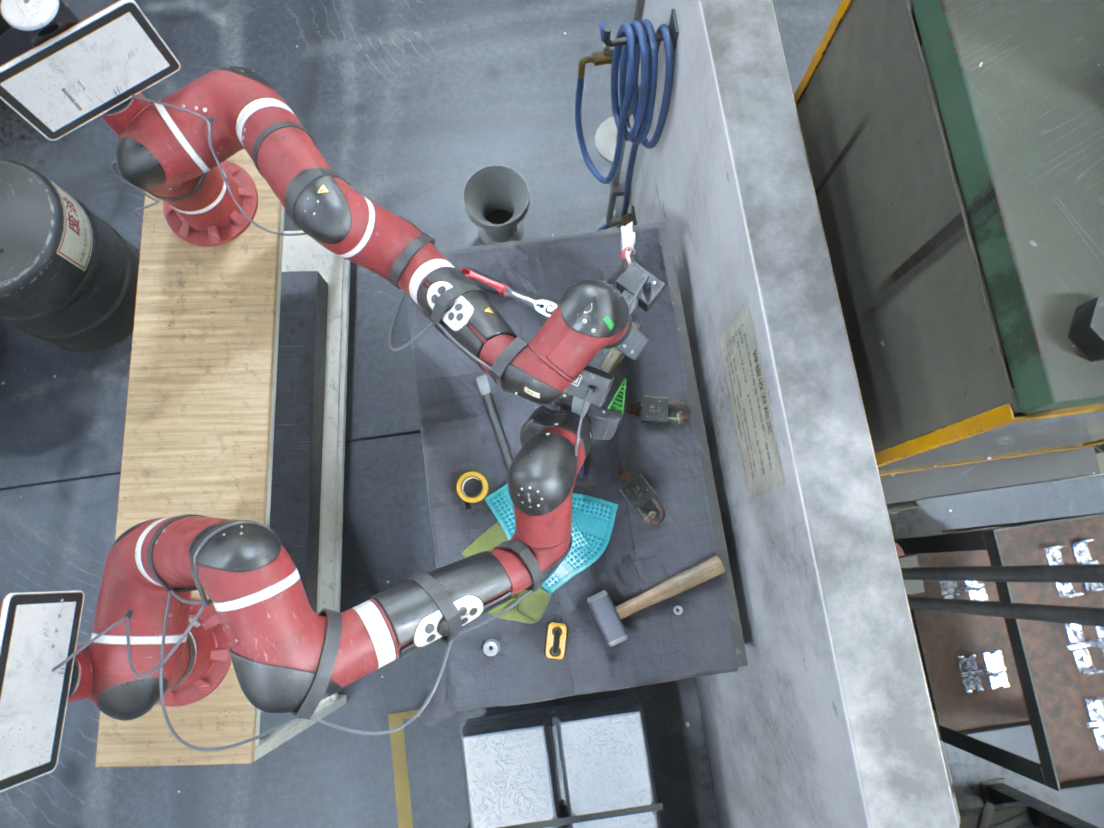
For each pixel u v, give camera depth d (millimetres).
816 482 1081
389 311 2394
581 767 1842
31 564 2242
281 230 1709
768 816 1526
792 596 1178
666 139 1604
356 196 1184
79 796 2117
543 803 1826
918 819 994
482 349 1114
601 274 1545
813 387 1108
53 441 2315
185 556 951
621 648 1402
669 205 1662
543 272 1546
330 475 2142
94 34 1169
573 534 1427
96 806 2112
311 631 939
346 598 2221
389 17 2601
